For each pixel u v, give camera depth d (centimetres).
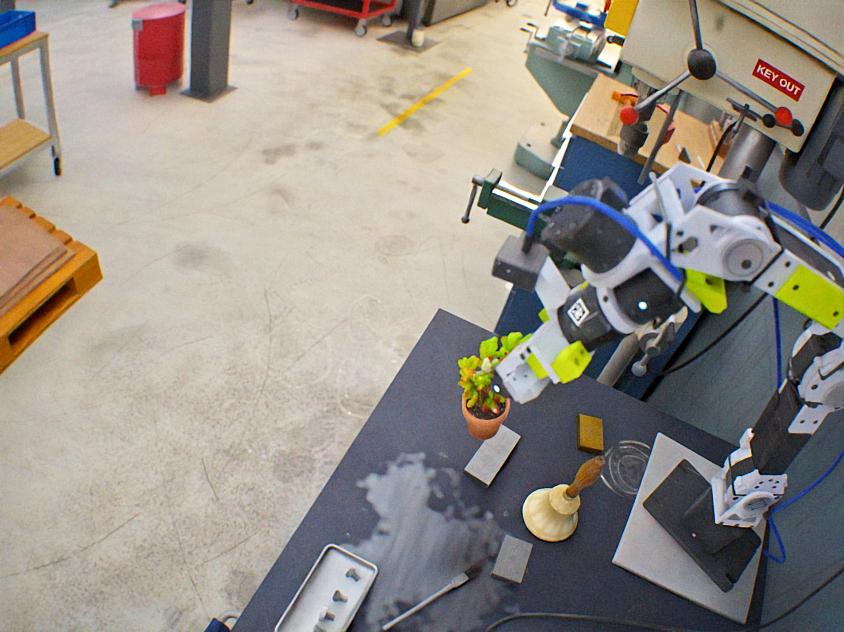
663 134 102.5
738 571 66.1
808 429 49.6
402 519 67.5
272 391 182.2
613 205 40.1
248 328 198.8
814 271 37.0
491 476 73.2
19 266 167.9
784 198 127.1
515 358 47.3
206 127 293.6
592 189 40.9
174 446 158.8
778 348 51.2
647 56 82.4
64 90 307.7
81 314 184.4
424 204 275.9
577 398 87.5
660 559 67.7
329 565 60.8
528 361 48.6
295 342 199.0
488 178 117.1
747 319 127.8
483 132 348.7
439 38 483.2
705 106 291.7
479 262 252.1
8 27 167.7
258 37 413.2
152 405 166.7
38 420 149.4
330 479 69.5
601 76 183.4
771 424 55.5
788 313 103.8
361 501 68.2
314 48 409.2
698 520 68.4
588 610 62.0
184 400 171.3
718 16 72.0
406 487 70.9
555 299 49.8
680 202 43.1
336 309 214.5
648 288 42.8
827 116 73.9
